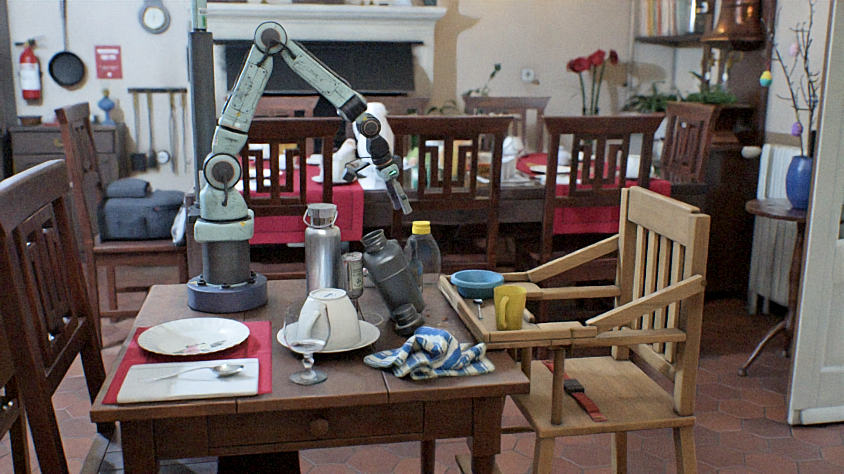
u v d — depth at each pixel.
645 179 3.245
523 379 1.365
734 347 3.677
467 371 1.387
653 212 1.728
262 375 1.366
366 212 3.236
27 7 4.984
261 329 1.592
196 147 1.778
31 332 1.335
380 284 1.607
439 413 1.413
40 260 1.488
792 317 3.312
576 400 1.707
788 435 2.820
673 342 1.675
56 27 5.037
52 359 1.448
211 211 1.690
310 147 4.299
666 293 1.544
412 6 5.402
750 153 4.048
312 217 1.641
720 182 4.211
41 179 1.557
